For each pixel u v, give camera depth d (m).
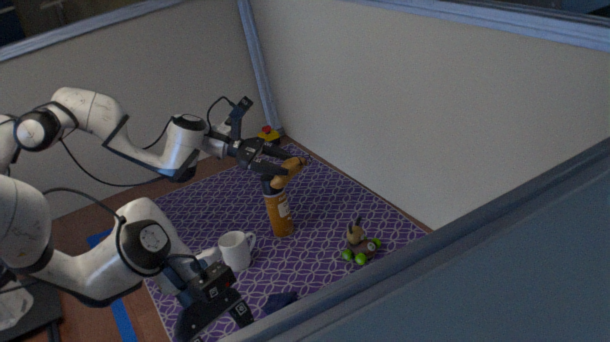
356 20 1.576
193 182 2.224
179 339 1.030
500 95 1.175
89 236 2.013
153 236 0.983
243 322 1.091
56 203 2.174
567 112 1.027
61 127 1.479
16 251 0.783
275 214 1.717
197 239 1.851
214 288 0.949
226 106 2.371
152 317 1.545
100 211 2.168
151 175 2.319
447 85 1.325
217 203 2.036
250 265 1.668
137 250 0.942
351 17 1.593
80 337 1.525
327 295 0.436
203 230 1.893
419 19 1.321
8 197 0.753
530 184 0.510
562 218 0.486
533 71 1.065
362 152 1.860
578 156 0.535
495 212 0.488
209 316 1.059
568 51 0.971
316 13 1.772
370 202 1.838
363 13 1.529
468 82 1.252
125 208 1.029
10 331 1.544
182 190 2.181
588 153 0.535
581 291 0.542
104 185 2.241
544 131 1.100
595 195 0.499
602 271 0.549
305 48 1.943
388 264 0.454
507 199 0.498
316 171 2.097
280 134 2.438
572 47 0.960
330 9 1.682
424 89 1.414
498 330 0.496
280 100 2.350
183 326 1.032
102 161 2.206
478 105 1.252
